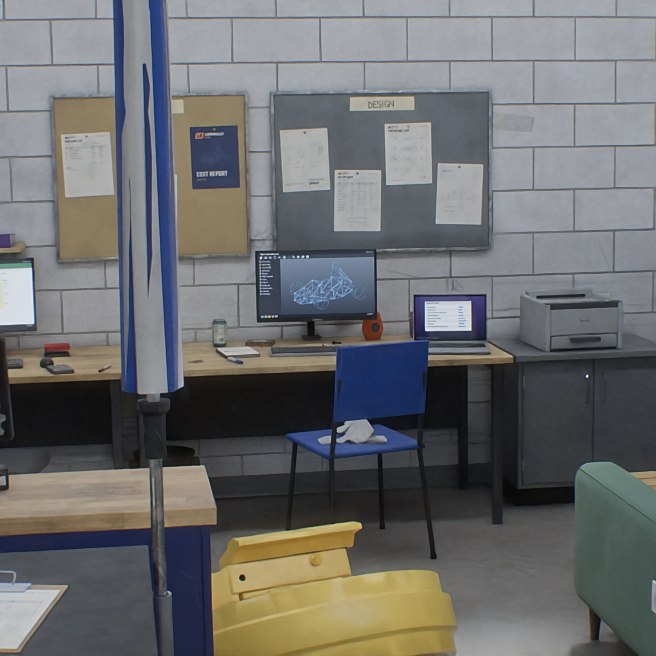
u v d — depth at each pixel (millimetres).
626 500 4231
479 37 6489
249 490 6622
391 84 6458
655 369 6335
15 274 6085
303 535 3863
